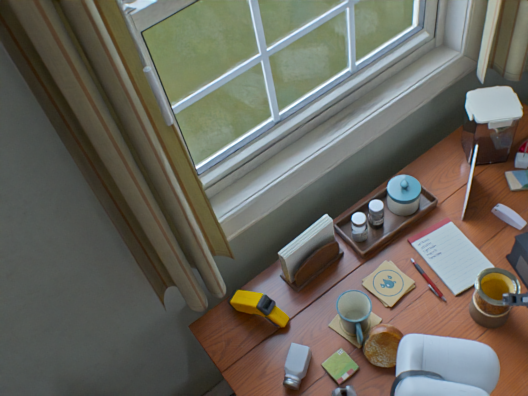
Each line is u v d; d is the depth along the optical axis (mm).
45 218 1055
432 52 1617
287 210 1554
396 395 944
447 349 991
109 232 1182
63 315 1255
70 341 1326
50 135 952
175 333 1593
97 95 779
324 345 1354
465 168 1601
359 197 1764
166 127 995
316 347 1355
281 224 1580
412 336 1027
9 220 1008
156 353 1597
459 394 900
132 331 1457
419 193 1477
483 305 1260
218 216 1386
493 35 1426
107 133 816
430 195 1531
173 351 1648
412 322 1353
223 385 1989
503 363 1261
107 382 1534
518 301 1101
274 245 1628
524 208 1492
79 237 1138
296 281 1422
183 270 1130
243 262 1581
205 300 1260
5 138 905
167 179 947
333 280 1455
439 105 1714
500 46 1511
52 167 995
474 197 1538
